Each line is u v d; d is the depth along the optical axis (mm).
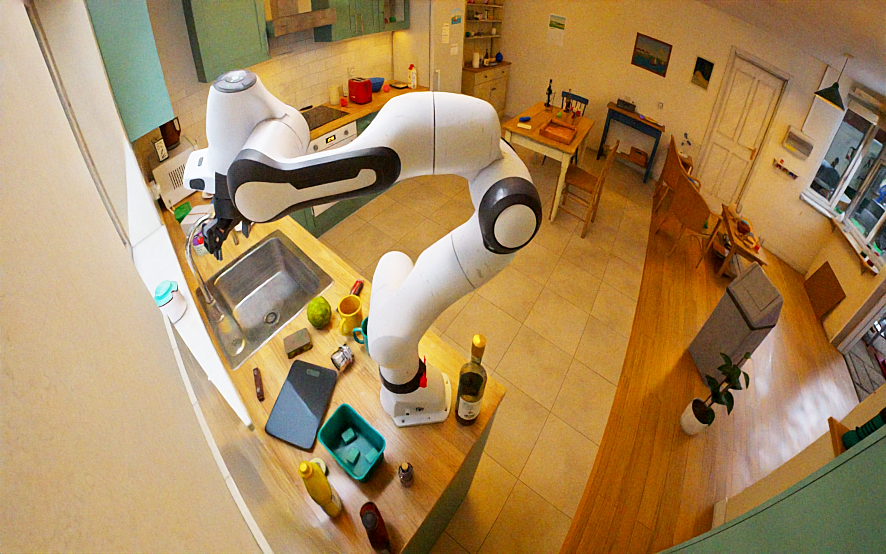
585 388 1915
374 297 648
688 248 2999
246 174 346
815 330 2097
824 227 2332
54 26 483
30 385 55
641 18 3181
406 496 718
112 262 221
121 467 93
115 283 207
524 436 1720
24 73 103
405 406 824
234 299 1321
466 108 412
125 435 112
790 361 1878
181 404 249
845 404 1455
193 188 425
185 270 1245
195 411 280
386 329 581
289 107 428
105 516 65
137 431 128
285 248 1379
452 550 1320
